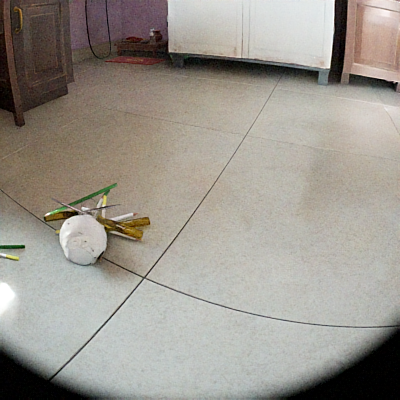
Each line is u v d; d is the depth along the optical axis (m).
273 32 1.450
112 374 0.214
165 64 1.930
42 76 1.117
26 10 0.966
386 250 0.384
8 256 0.382
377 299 0.286
